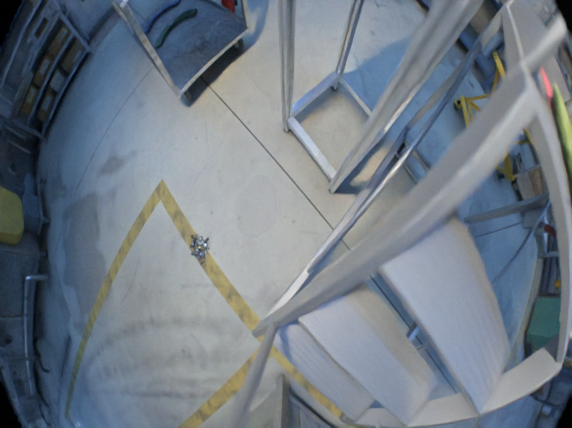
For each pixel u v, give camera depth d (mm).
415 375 495
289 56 630
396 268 293
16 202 517
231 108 1142
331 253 1044
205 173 1092
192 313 997
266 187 1083
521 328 927
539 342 603
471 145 177
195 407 918
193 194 1077
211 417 913
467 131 205
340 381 725
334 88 1135
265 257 1040
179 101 1154
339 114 1141
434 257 295
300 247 1047
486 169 150
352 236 1055
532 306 948
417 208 247
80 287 983
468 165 166
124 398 886
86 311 961
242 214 1065
